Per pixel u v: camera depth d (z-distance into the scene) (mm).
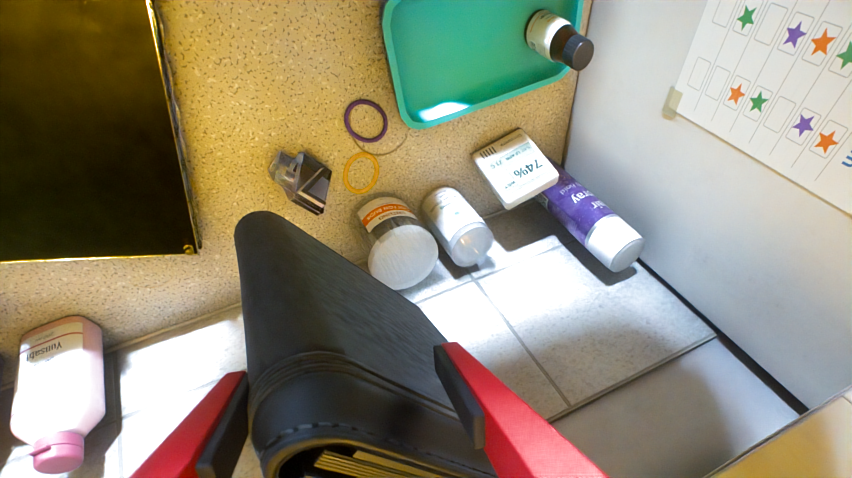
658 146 428
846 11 264
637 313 479
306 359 70
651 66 399
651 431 405
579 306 486
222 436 60
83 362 384
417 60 384
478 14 380
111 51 270
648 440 400
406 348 114
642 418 413
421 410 80
